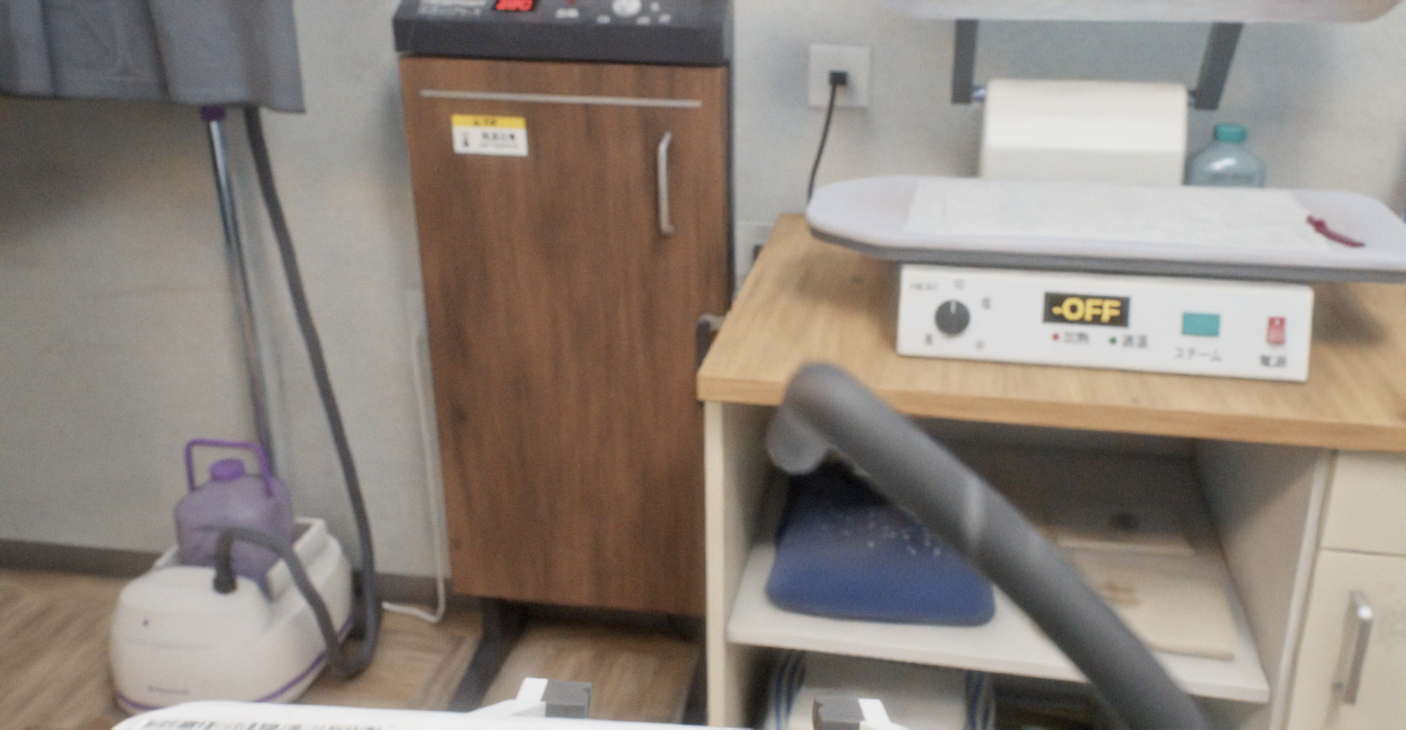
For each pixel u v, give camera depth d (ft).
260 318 6.748
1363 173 5.498
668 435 5.876
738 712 5.225
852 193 4.771
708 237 5.476
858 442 0.389
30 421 7.263
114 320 6.912
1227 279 4.195
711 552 4.584
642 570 6.180
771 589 4.814
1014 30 5.527
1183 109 5.039
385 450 6.922
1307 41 5.343
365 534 6.736
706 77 5.217
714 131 5.295
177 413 7.068
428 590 7.210
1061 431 6.117
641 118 5.331
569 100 5.357
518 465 6.082
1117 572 5.005
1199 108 5.169
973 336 4.260
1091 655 0.382
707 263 5.522
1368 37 5.298
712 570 4.612
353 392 6.819
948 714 5.168
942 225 4.365
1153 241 4.190
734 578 4.893
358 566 7.245
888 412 0.392
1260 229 4.300
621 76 5.279
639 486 6.006
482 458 6.103
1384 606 4.125
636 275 5.603
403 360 6.691
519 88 5.378
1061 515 5.465
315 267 6.576
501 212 5.606
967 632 4.730
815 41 5.693
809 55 5.700
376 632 6.806
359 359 6.736
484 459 6.103
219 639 6.011
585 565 6.228
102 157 6.555
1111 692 0.384
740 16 5.711
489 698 6.482
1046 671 4.574
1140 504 5.568
